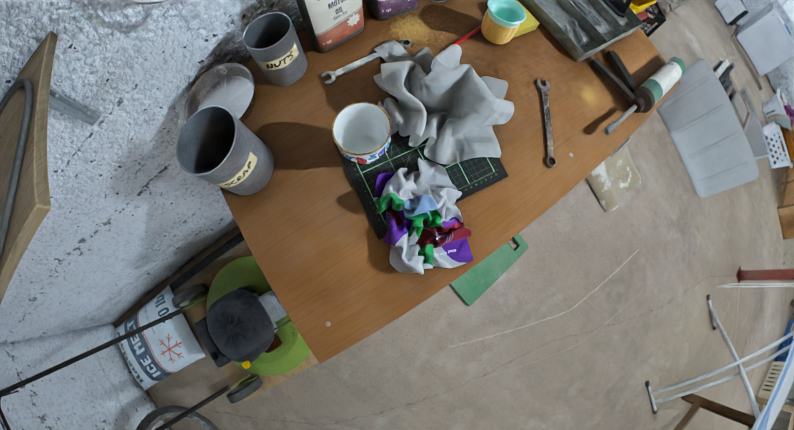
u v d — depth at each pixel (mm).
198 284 1134
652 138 1352
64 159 351
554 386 1163
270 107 479
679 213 1281
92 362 908
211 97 472
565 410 1138
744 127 951
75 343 863
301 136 470
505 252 1242
